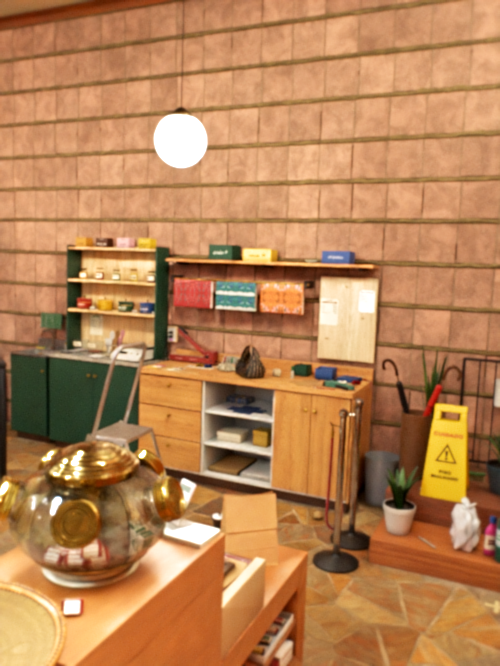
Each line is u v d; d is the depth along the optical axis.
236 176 5.130
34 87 5.929
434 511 3.888
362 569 3.584
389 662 2.745
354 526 3.929
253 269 5.142
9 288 6.295
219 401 5.003
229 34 5.042
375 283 4.688
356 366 4.848
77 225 5.862
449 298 4.513
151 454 1.660
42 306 6.132
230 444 4.761
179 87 5.277
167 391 4.867
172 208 5.412
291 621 2.397
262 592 2.062
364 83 4.625
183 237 5.393
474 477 4.266
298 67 4.826
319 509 4.450
